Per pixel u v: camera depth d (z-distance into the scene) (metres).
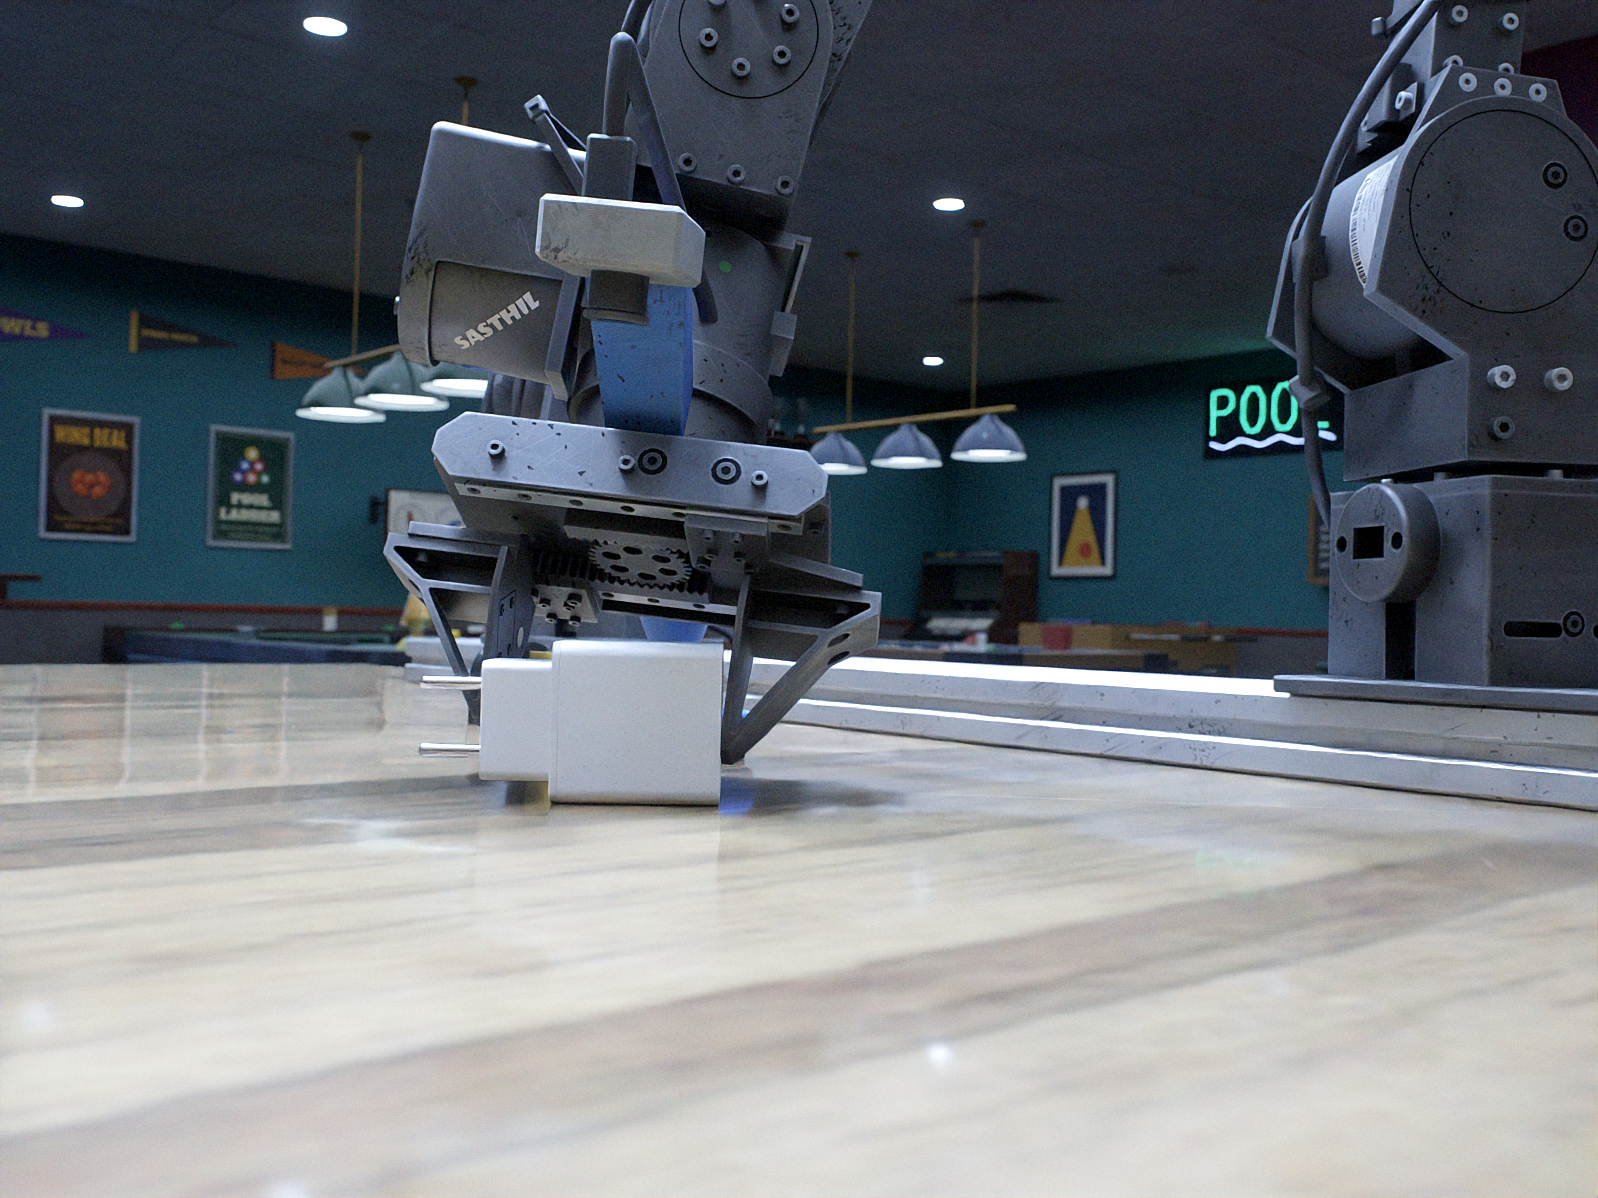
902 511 12.475
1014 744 0.624
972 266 8.309
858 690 0.699
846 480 12.060
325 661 4.737
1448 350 0.477
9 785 0.424
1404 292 0.470
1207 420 10.885
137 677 1.025
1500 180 0.474
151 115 6.052
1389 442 0.520
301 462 9.112
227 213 7.553
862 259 8.208
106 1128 0.151
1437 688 0.478
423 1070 0.173
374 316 9.418
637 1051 0.182
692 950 0.237
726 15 0.455
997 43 5.084
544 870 0.307
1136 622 11.324
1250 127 5.881
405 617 5.149
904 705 0.681
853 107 5.759
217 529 8.775
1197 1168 0.148
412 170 6.732
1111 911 0.278
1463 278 0.472
